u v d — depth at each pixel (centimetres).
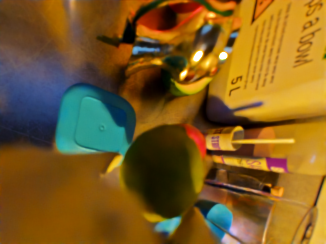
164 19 16.5
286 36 12.9
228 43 9.1
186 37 9.4
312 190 19.4
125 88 16.0
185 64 10.3
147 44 10.9
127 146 13.1
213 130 17.1
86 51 13.6
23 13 11.2
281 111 15.2
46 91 12.9
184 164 5.4
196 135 13.3
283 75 13.1
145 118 17.9
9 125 12.2
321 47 11.0
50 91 13.0
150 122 18.4
